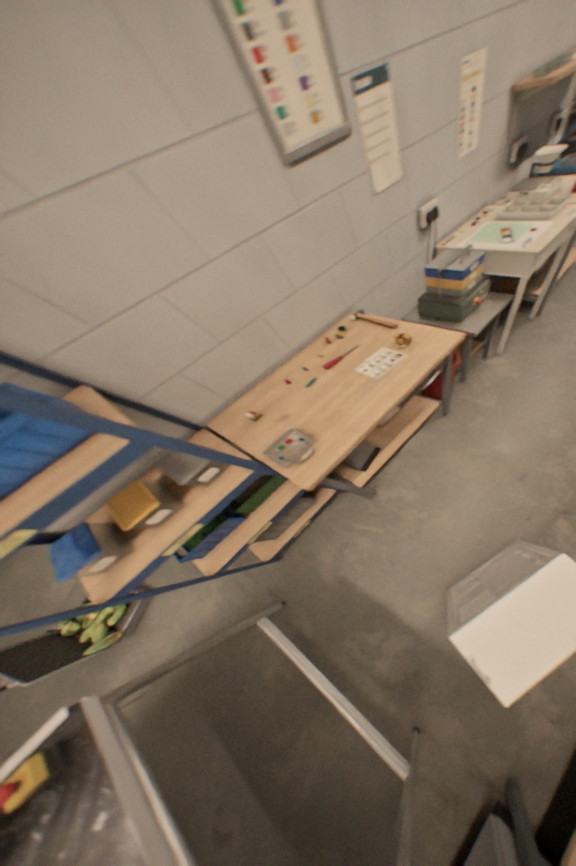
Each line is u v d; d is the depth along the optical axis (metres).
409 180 1.086
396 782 0.984
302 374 1.091
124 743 0.602
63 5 0.414
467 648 0.755
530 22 1.072
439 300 1.357
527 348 2.013
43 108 0.449
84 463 0.517
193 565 1.610
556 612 0.758
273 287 0.926
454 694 1.079
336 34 0.666
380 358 1.046
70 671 1.425
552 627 0.743
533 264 1.310
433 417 1.843
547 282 1.830
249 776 1.071
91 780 0.542
